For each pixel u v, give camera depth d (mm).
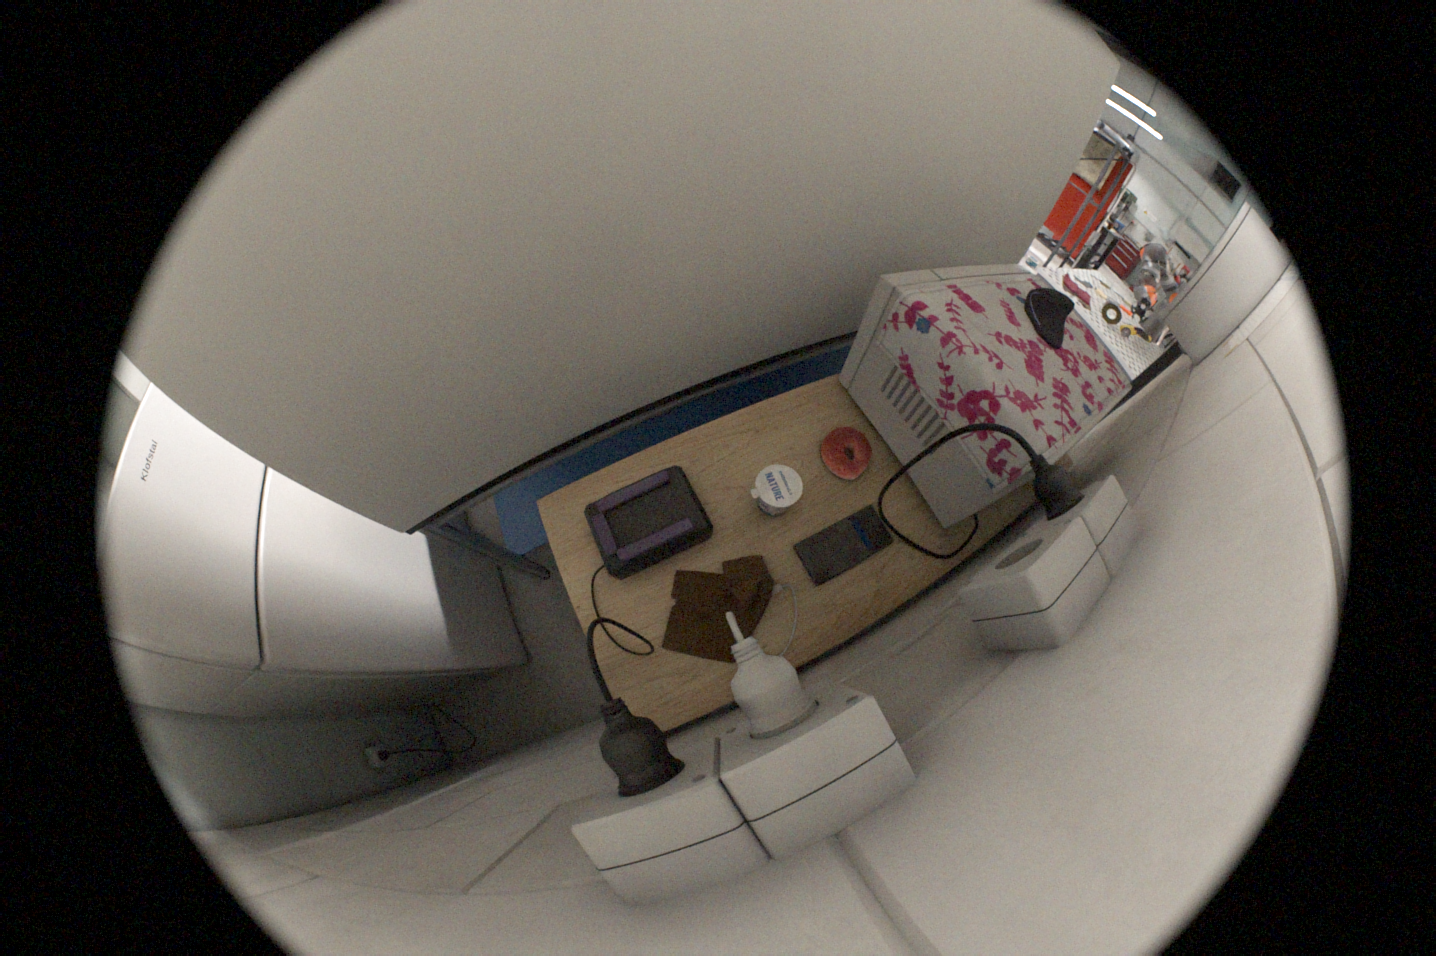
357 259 199
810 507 567
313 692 420
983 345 364
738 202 393
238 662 186
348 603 510
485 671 1006
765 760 128
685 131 266
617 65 158
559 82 155
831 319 739
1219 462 100
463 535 833
